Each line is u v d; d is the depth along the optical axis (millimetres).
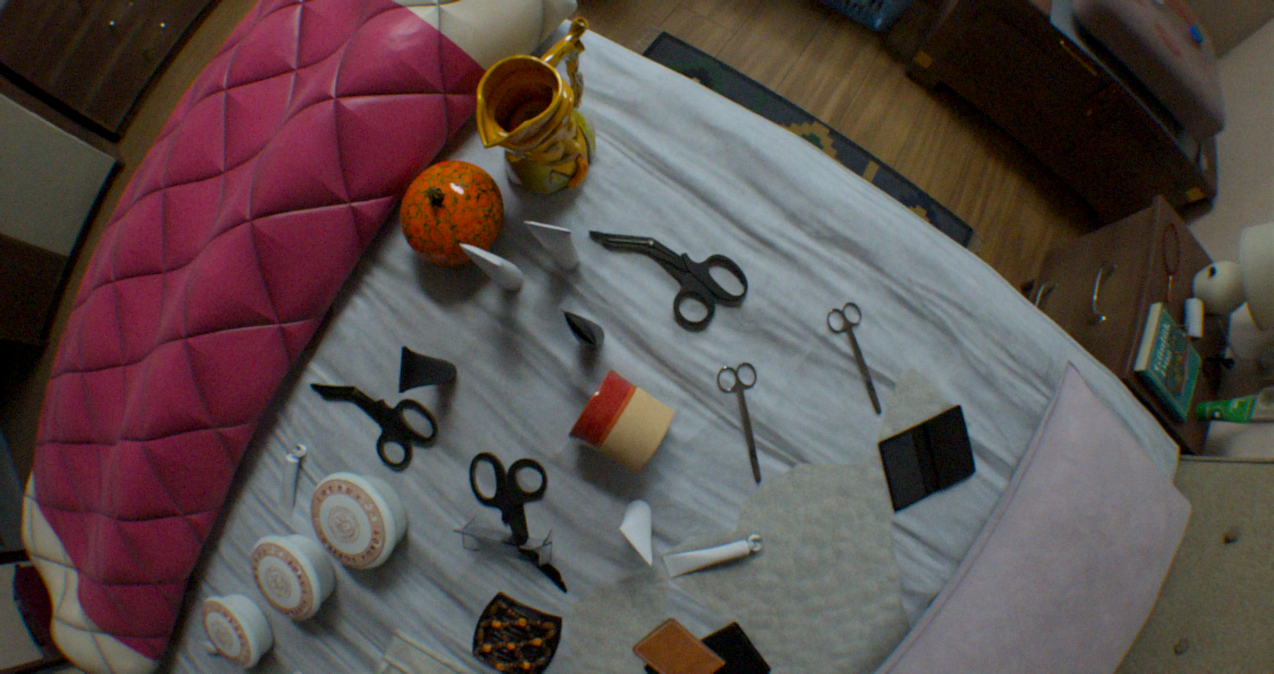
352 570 502
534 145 492
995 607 382
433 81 559
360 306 585
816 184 611
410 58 537
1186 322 526
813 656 477
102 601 336
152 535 408
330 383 561
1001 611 377
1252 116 624
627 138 634
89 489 424
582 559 516
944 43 1115
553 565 514
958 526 514
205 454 464
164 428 427
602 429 473
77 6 806
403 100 544
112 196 1261
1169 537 364
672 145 631
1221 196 723
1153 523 370
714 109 641
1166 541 361
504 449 546
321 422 549
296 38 578
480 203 537
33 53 706
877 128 1273
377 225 568
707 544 520
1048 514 409
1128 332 615
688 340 576
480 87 474
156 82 1368
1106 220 1135
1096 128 940
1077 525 387
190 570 446
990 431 542
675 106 640
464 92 587
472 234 534
